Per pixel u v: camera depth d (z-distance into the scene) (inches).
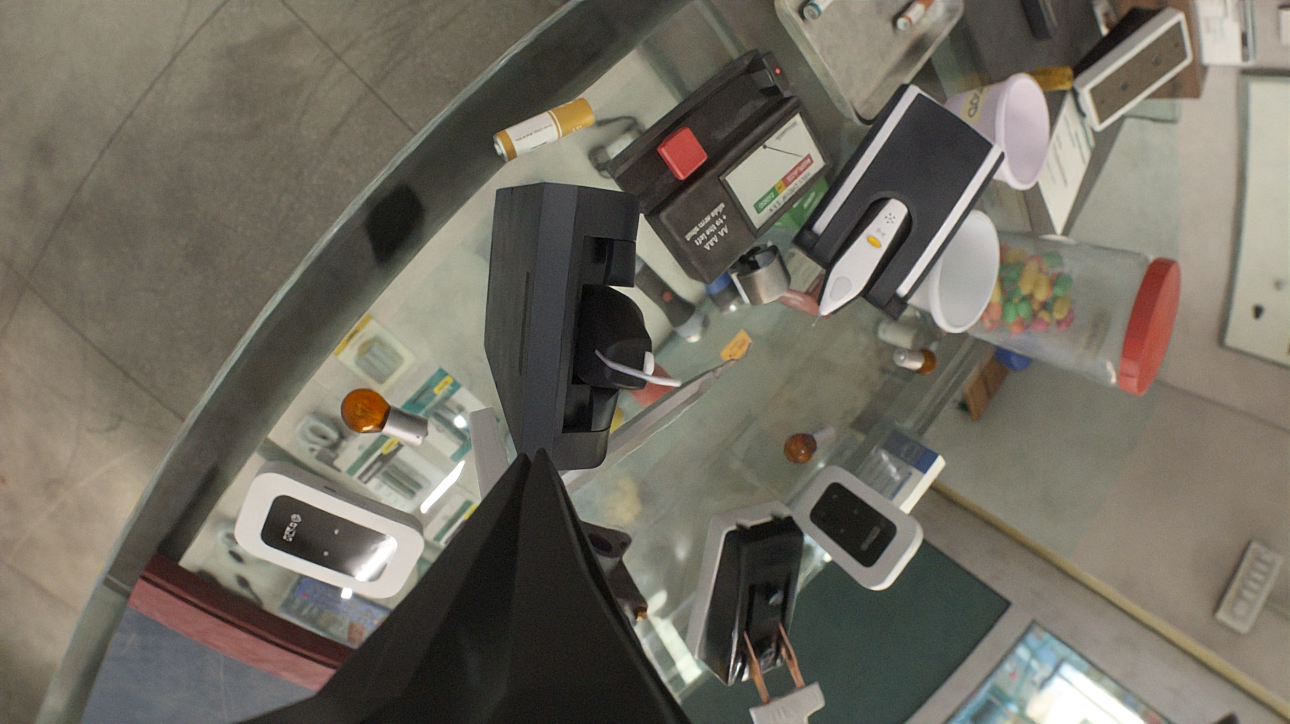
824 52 10.30
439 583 2.68
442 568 2.81
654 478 58.57
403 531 9.60
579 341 5.22
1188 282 29.63
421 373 19.22
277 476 8.25
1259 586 21.00
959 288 12.65
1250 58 11.36
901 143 9.59
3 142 22.65
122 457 34.70
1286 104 14.05
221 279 35.07
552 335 5.01
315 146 35.16
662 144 8.59
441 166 8.67
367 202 8.36
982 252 11.88
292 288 8.26
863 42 10.60
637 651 2.93
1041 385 51.21
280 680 9.19
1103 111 13.87
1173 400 37.10
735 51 20.25
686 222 9.31
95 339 31.23
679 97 28.42
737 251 9.92
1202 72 14.03
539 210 4.80
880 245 10.01
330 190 36.76
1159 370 38.62
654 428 10.99
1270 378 25.36
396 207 8.59
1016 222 16.05
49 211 26.51
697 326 21.70
